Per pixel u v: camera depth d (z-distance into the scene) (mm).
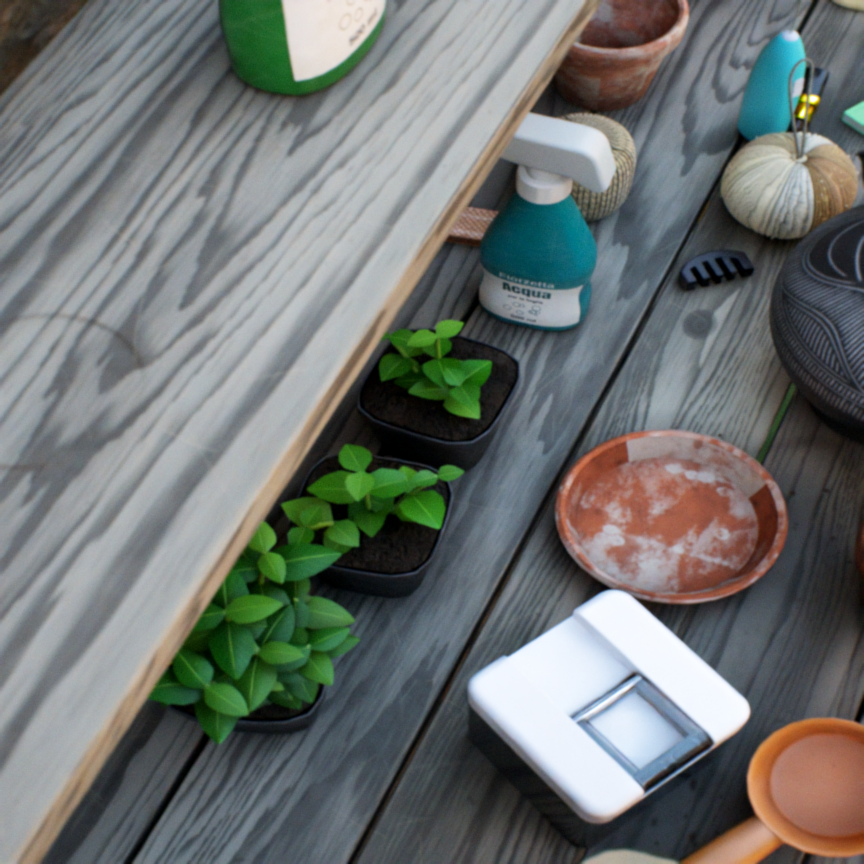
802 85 1074
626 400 948
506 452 929
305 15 517
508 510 905
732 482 905
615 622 736
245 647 707
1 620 440
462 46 571
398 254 514
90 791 813
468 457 884
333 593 877
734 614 863
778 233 988
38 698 426
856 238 821
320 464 842
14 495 464
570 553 859
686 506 896
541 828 796
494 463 924
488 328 983
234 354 492
